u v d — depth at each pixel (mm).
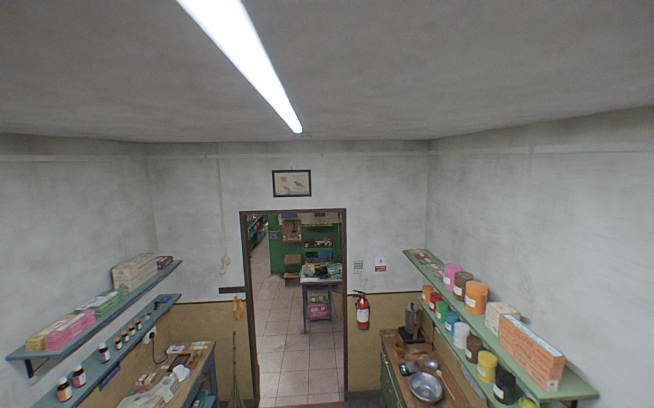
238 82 482
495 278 1544
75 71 407
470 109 818
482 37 312
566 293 1102
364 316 2507
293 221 5484
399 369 2128
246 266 2475
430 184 2393
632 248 866
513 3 243
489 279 1599
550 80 504
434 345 2404
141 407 1752
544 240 1202
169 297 2288
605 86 558
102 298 1571
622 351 903
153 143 2246
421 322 2699
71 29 277
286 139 2076
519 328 1120
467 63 401
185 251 2418
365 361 2739
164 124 1050
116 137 1623
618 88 577
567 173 1083
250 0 231
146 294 2213
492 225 1558
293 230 5462
